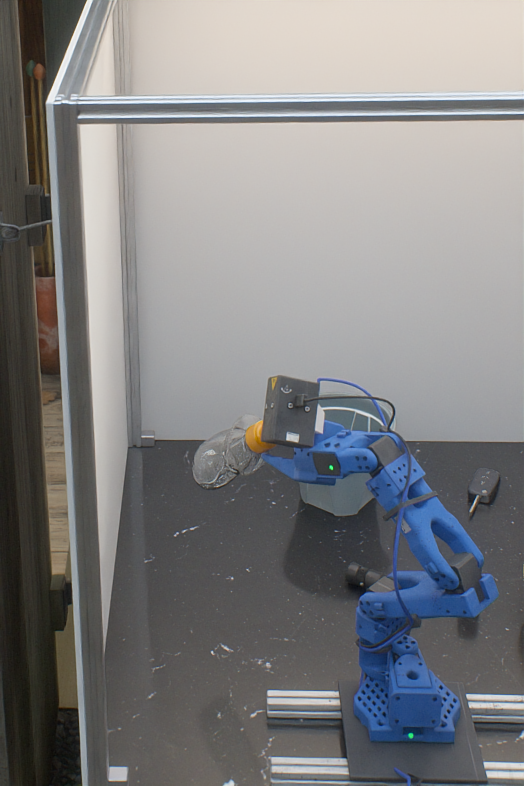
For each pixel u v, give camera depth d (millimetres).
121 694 1489
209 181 1823
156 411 1961
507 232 1833
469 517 1783
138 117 1093
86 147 1369
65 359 1179
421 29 1733
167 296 1891
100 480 1509
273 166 1812
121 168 1800
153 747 1416
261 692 1487
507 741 1416
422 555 1315
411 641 1411
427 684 1355
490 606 1615
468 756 1362
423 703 1349
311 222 1840
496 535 1746
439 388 1927
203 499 1833
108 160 1644
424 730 1372
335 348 1910
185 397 1950
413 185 1814
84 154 1348
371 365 1918
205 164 1815
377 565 1691
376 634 1397
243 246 1857
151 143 1806
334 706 1441
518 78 1752
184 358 1926
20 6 3799
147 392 1949
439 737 1375
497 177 1804
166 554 1721
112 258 1696
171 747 1415
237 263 1867
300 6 1729
